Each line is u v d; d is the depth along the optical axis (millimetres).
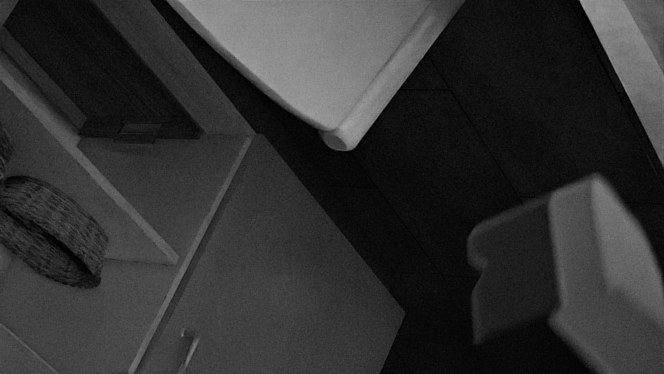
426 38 1130
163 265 2474
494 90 2362
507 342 145
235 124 2560
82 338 2457
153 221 2555
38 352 2488
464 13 2219
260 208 2584
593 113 2307
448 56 2332
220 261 2503
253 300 2580
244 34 1038
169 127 2600
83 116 2738
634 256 153
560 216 148
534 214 151
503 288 147
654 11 862
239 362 2556
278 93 1058
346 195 2861
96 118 2727
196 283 2455
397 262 3021
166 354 2402
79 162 2266
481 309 147
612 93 2242
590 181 150
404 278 3071
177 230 2512
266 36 1050
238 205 2534
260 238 2588
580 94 2278
